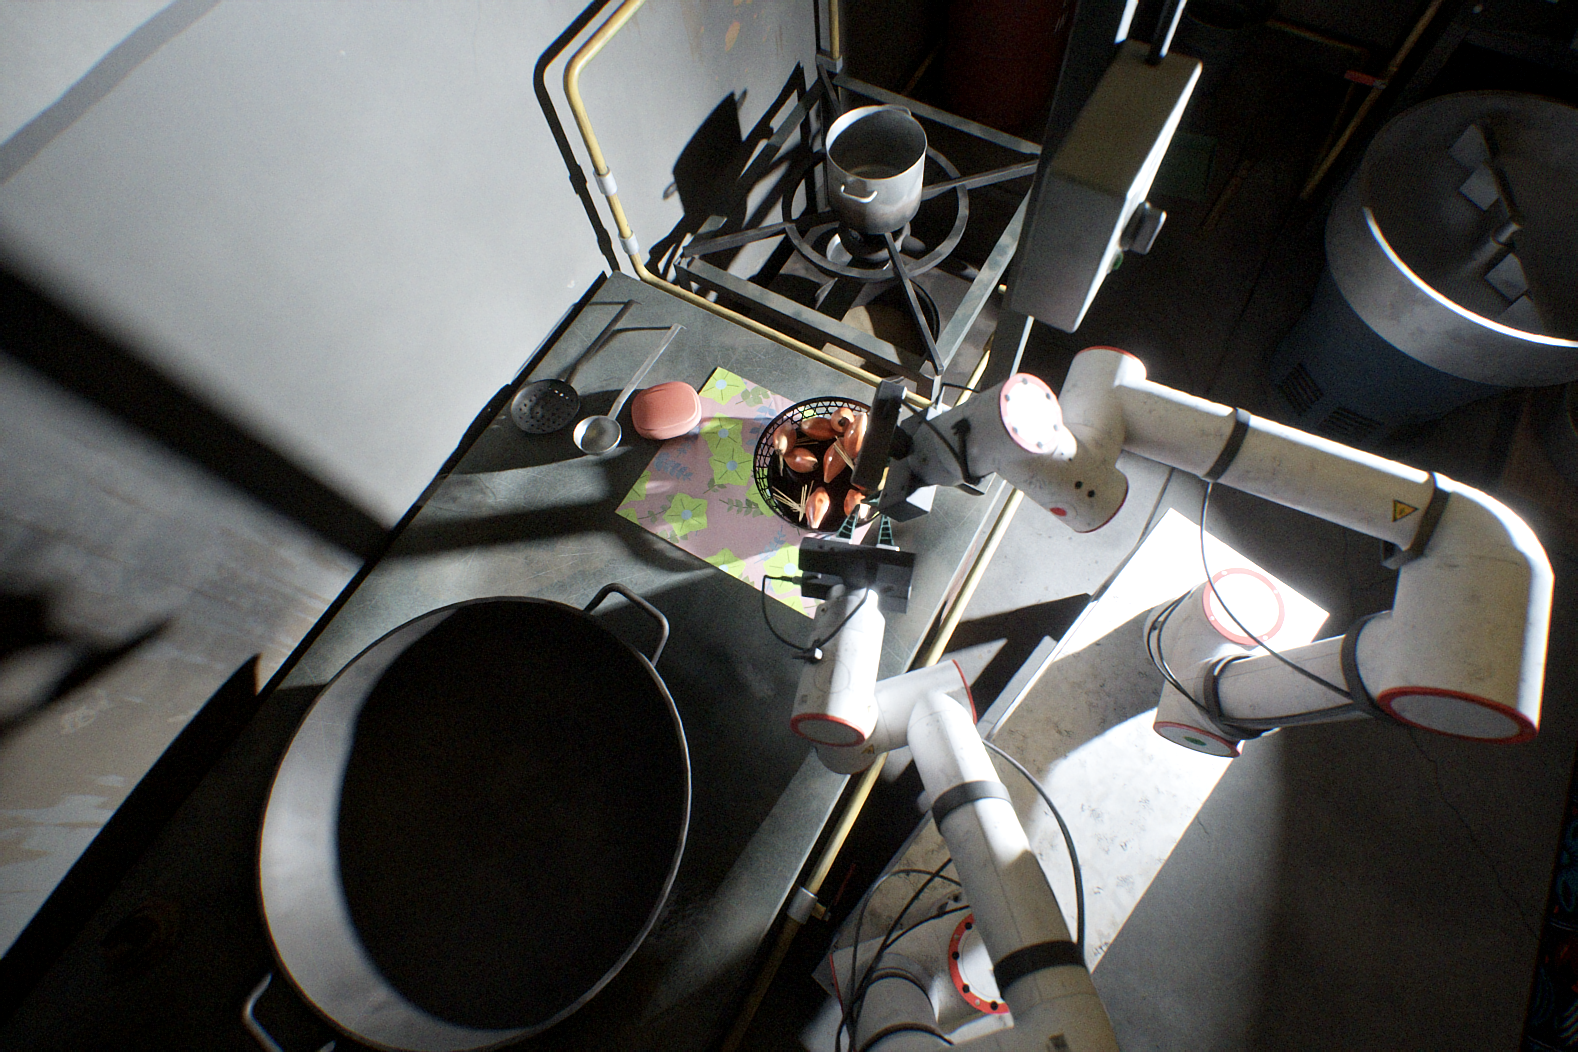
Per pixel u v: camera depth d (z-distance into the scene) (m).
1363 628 0.821
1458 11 1.624
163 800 1.186
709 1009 1.061
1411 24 2.235
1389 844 1.664
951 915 1.060
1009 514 1.355
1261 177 2.356
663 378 1.442
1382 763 1.725
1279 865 1.657
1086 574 1.914
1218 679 1.061
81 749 1.032
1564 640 1.807
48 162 0.737
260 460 1.073
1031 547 1.946
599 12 1.245
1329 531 1.930
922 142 1.543
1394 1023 1.544
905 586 0.851
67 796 1.045
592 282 1.536
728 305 2.089
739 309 2.158
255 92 0.865
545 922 1.130
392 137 1.031
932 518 1.316
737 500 1.342
